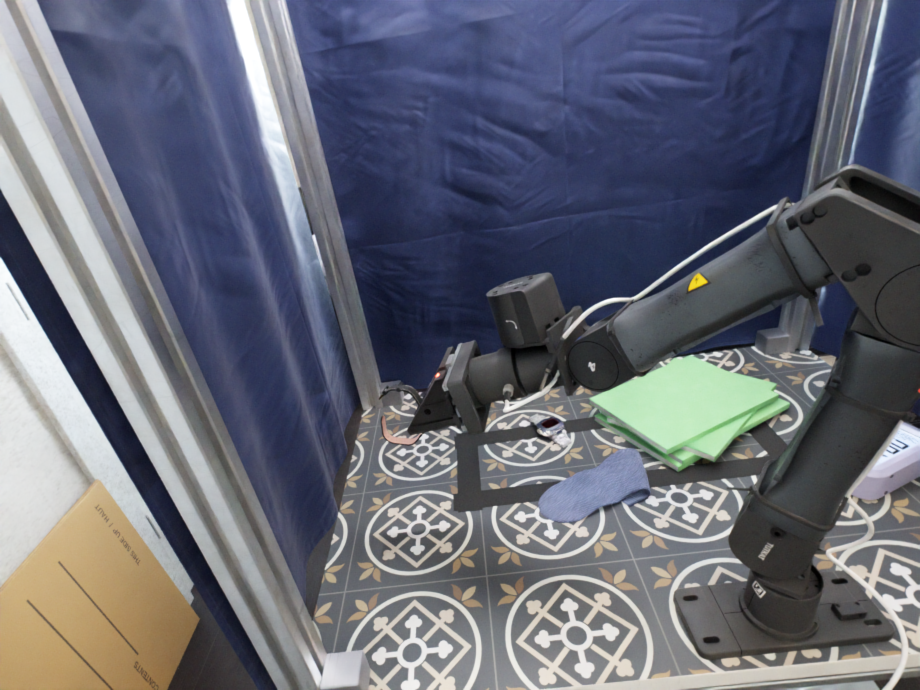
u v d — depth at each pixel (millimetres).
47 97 263
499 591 611
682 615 542
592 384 520
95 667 1218
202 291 506
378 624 597
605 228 901
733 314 396
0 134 261
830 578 551
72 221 282
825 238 322
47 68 268
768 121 819
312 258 882
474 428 583
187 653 1515
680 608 547
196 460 363
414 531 715
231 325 560
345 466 2175
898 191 344
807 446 408
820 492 417
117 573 1332
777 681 525
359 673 513
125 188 398
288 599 475
